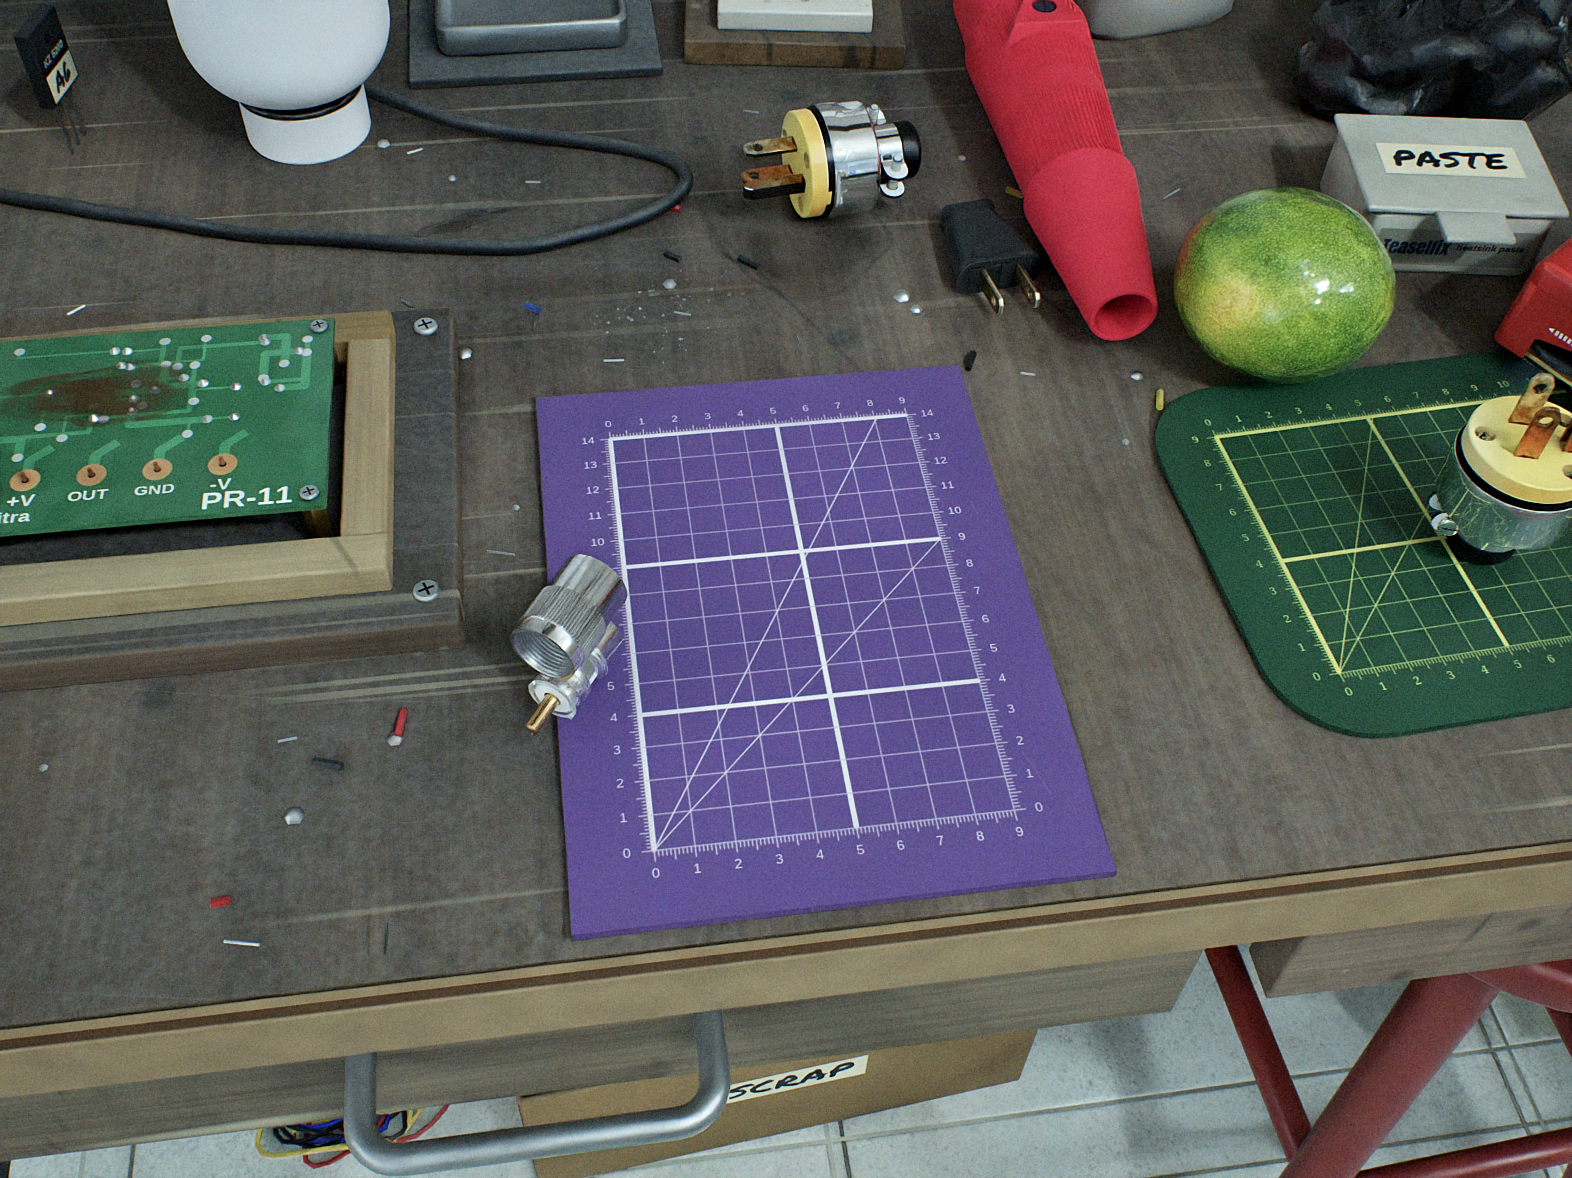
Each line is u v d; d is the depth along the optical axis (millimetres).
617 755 399
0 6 610
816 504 455
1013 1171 1123
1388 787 405
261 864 381
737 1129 1105
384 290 513
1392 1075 844
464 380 488
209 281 513
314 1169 1107
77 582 404
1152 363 503
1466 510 428
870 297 519
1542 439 412
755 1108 1082
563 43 592
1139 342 509
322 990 362
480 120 558
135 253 521
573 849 382
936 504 457
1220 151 576
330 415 431
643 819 388
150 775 395
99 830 385
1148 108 592
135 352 443
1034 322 514
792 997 388
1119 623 436
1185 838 394
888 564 442
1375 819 399
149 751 400
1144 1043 1186
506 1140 455
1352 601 440
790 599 433
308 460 419
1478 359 505
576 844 383
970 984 500
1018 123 533
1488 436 424
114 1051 357
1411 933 521
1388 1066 843
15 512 405
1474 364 504
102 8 612
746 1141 1130
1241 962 1021
